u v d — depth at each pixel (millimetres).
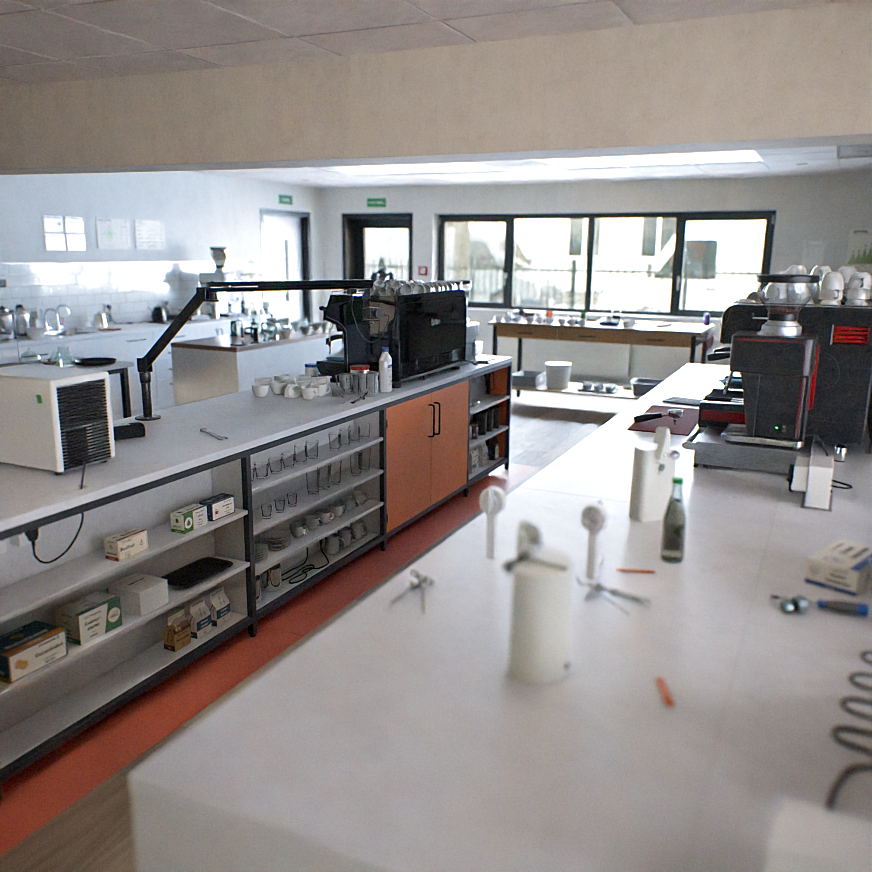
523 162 7820
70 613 2865
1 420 3030
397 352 4800
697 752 1388
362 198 11429
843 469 3186
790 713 1510
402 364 5082
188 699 3206
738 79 2925
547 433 7846
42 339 7099
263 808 1239
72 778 2741
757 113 2920
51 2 2851
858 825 1028
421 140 3476
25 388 2941
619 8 2819
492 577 2103
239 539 3634
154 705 3165
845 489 2921
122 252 8568
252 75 3764
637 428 3848
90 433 3060
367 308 4163
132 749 2894
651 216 9972
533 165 8096
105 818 2553
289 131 3739
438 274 11318
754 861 1149
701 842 1182
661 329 8116
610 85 3110
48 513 2642
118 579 3212
